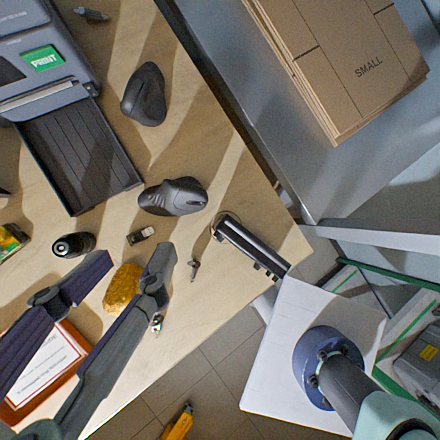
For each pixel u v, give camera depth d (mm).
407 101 397
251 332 1203
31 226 262
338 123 331
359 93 342
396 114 390
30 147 257
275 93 341
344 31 343
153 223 292
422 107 403
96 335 271
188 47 639
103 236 279
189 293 297
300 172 343
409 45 370
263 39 342
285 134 341
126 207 286
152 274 88
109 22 294
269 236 326
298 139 345
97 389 51
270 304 618
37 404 248
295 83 346
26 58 194
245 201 321
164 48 308
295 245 334
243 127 700
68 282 92
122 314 69
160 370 284
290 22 323
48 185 269
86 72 244
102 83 288
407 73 365
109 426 1034
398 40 365
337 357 381
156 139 299
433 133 406
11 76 204
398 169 384
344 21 344
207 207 309
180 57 312
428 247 184
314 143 351
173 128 305
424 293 798
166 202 259
